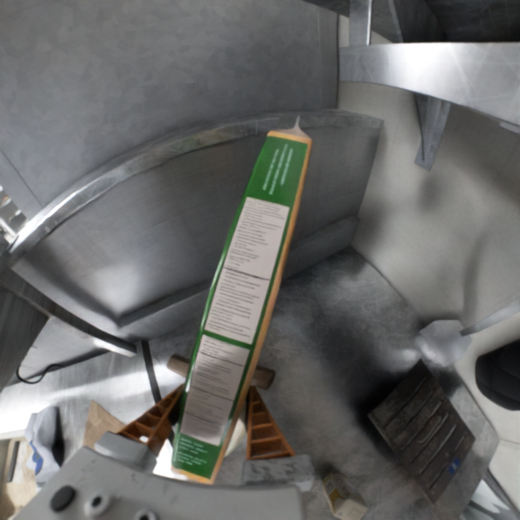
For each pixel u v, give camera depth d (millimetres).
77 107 107
